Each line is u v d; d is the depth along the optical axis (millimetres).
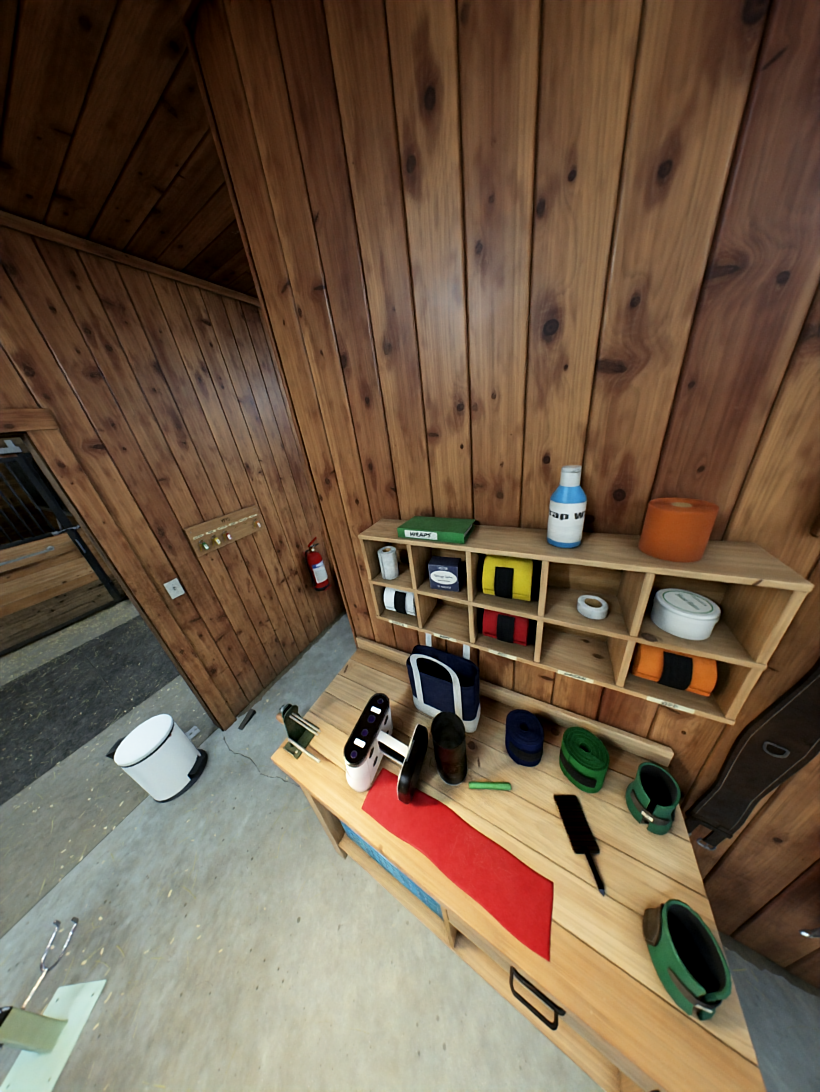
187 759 1623
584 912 568
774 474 456
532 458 628
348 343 735
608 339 487
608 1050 576
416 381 687
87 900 1243
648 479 540
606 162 410
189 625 1667
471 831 700
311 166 606
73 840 1453
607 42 370
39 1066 905
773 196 357
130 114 789
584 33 376
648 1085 545
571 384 539
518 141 444
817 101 320
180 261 1415
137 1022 955
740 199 370
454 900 604
